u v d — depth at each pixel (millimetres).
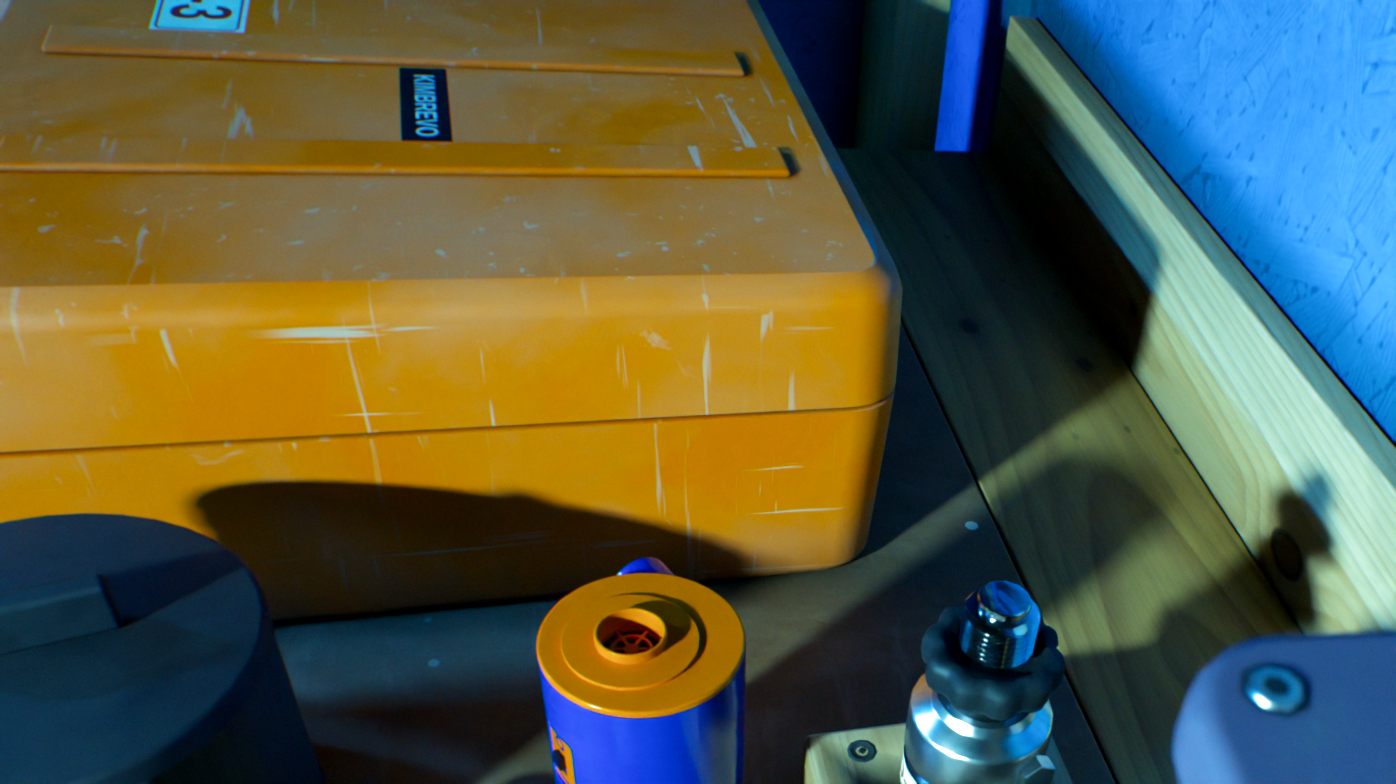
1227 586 596
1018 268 785
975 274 771
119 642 352
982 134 981
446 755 457
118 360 394
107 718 334
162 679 345
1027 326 737
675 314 444
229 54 507
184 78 491
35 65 480
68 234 404
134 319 389
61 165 429
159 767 333
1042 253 804
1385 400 543
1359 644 99
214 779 362
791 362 471
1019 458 643
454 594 500
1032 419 670
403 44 538
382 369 423
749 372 468
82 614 346
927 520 595
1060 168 787
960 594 562
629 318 439
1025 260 794
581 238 453
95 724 332
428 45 541
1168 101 694
